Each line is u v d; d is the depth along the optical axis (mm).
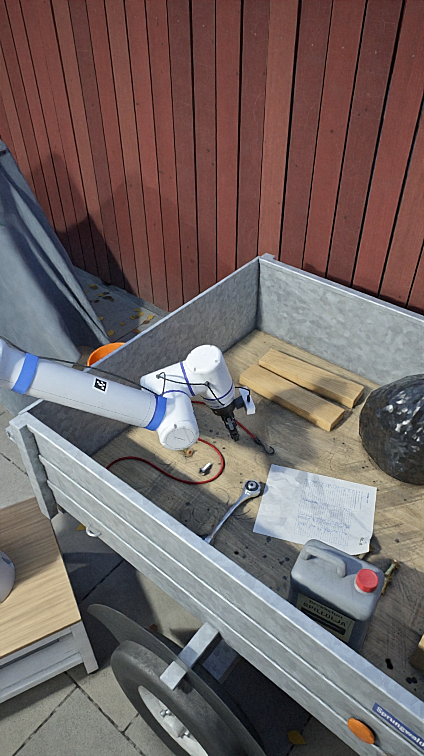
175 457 1742
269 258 2041
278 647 1129
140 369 1762
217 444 1782
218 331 2042
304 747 1589
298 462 1725
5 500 2230
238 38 2001
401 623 1348
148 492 1641
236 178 2331
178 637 1818
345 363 2052
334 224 2141
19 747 1594
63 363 2480
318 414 1830
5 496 2245
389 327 1843
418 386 1565
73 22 2464
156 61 2284
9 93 3025
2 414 2597
